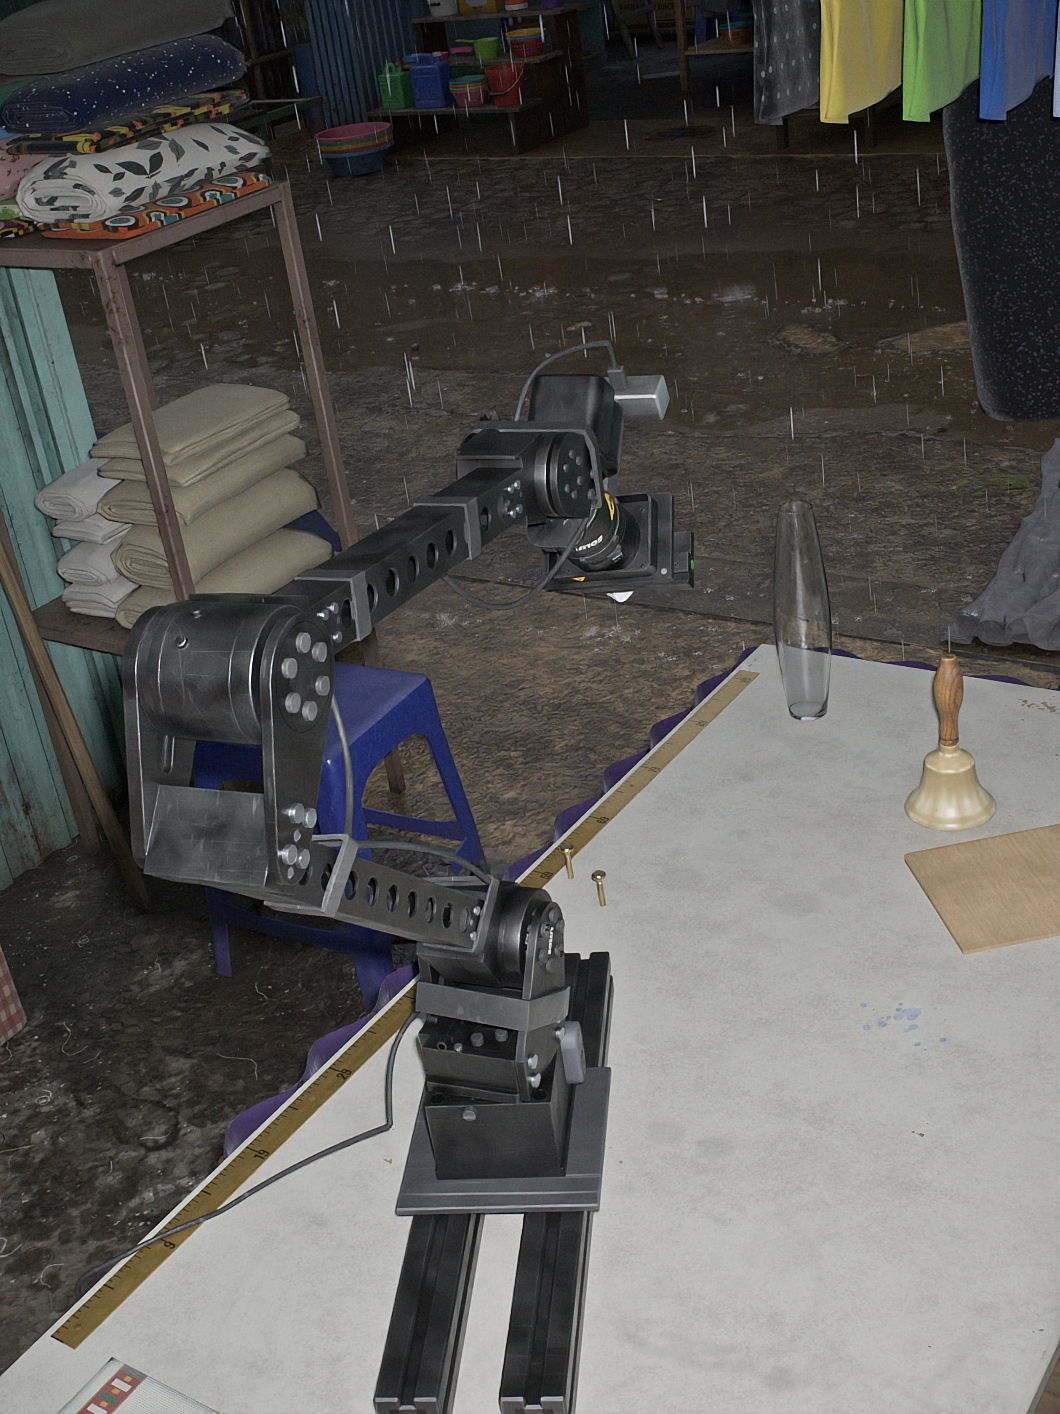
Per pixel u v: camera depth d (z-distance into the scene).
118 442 2.798
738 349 5.634
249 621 0.803
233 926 3.000
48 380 3.040
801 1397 1.038
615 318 6.142
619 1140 1.255
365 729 2.624
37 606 3.179
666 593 4.020
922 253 6.359
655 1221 1.180
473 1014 1.136
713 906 1.496
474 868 1.063
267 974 2.861
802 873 1.522
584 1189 1.151
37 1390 1.121
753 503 4.429
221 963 2.865
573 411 1.219
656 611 3.899
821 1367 1.055
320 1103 1.333
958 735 1.695
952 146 2.008
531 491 1.137
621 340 5.887
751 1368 1.062
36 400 3.053
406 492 4.841
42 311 3.002
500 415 5.333
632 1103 1.288
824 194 7.400
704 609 3.920
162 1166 2.479
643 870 1.560
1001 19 1.628
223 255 7.929
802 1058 1.307
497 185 8.448
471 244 7.443
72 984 2.910
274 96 10.618
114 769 3.395
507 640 3.868
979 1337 1.060
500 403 5.434
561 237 7.331
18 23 2.441
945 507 4.237
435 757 2.790
